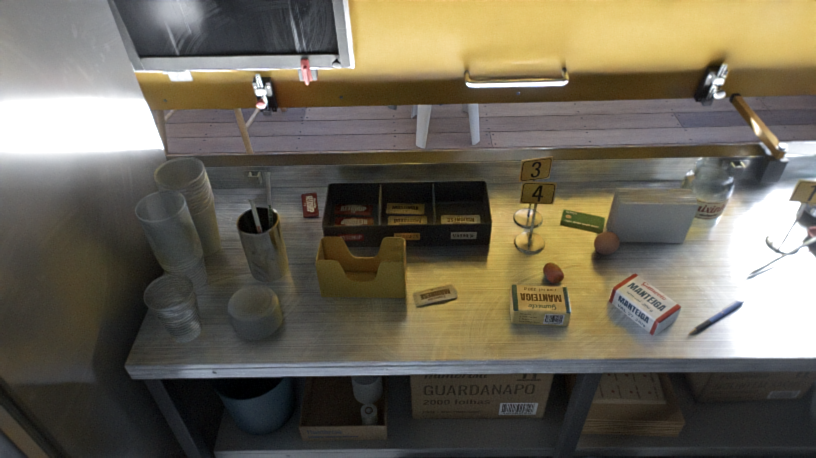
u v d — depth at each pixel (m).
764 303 1.033
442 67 1.322
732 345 0.969
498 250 1.145
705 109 3.164
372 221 1.205
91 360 0.930
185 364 0.968
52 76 0.843
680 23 1.238
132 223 1.069
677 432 1.283
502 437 1.303
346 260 1.085
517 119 3.142
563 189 1.279
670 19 1.230
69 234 0.876
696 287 1.063
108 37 0.999
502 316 1.025
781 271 1.087
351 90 1.373
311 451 1.297
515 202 1.251
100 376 0.955
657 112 3.156
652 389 1.297
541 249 1.138
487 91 1.377
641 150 1.276
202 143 3.047
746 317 1.011
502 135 3.033
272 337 1.004
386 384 1.341
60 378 0.850
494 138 3.015
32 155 0.796
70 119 0.884
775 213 1.204
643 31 1.252
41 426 0.806
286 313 1.042
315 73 1.305
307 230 1.202
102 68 0.978
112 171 1.002
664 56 1.302
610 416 1.265
